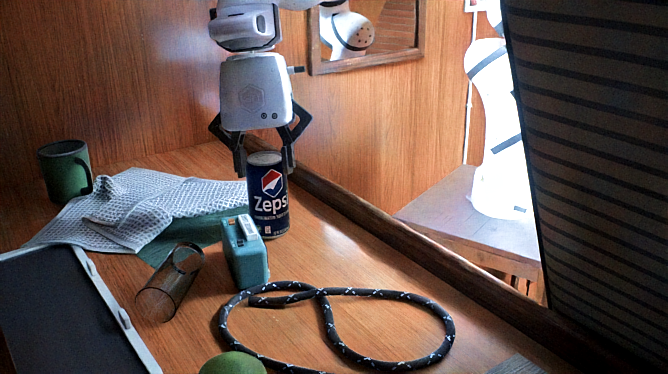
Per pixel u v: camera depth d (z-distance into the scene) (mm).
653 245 436
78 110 1071
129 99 1119
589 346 564
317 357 610
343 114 1428
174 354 617
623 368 535
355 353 599
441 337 636
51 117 1048
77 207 952
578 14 371
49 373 585
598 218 471
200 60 1174
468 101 1657
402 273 757
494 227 1258
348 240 840
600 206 461
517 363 591
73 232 870
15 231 882
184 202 956
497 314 667
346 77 1396
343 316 674
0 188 1037
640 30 341
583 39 379
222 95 794
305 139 1388
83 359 604
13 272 765
